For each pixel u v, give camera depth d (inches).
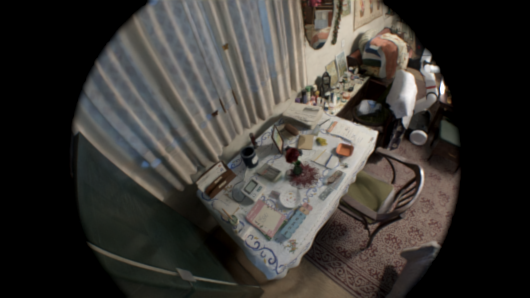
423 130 73.36
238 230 39.49
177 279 17.09
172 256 20.89
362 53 87.80
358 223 62.55
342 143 48.35
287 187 44.14
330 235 62.12
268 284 56.00
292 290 53.46
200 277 23.04
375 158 78.86
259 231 38.41
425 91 102.88
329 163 45.91
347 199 41.75
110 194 18.86
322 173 44.73
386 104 73.72
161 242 21.51
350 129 52.18
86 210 12.05
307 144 51.84
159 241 21.22
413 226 56.73
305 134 54.99
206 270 27.00
